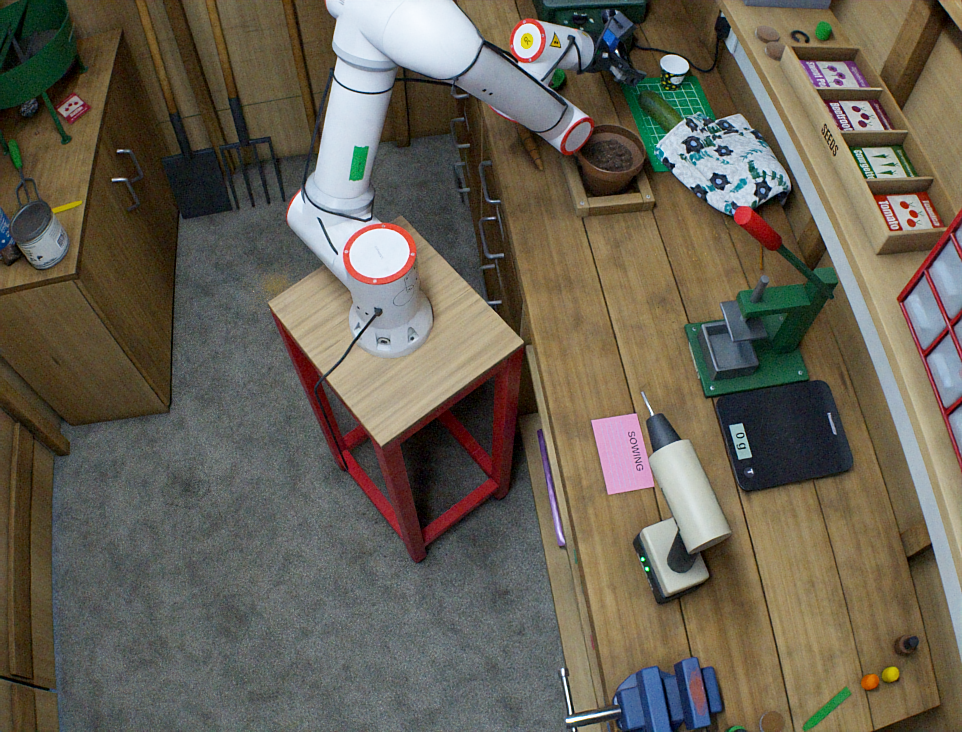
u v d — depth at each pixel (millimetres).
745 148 1530
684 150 1531
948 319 808
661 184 1539
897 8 1038
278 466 2228
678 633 1162
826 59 1081
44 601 1948
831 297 1156
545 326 1394
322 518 2163
